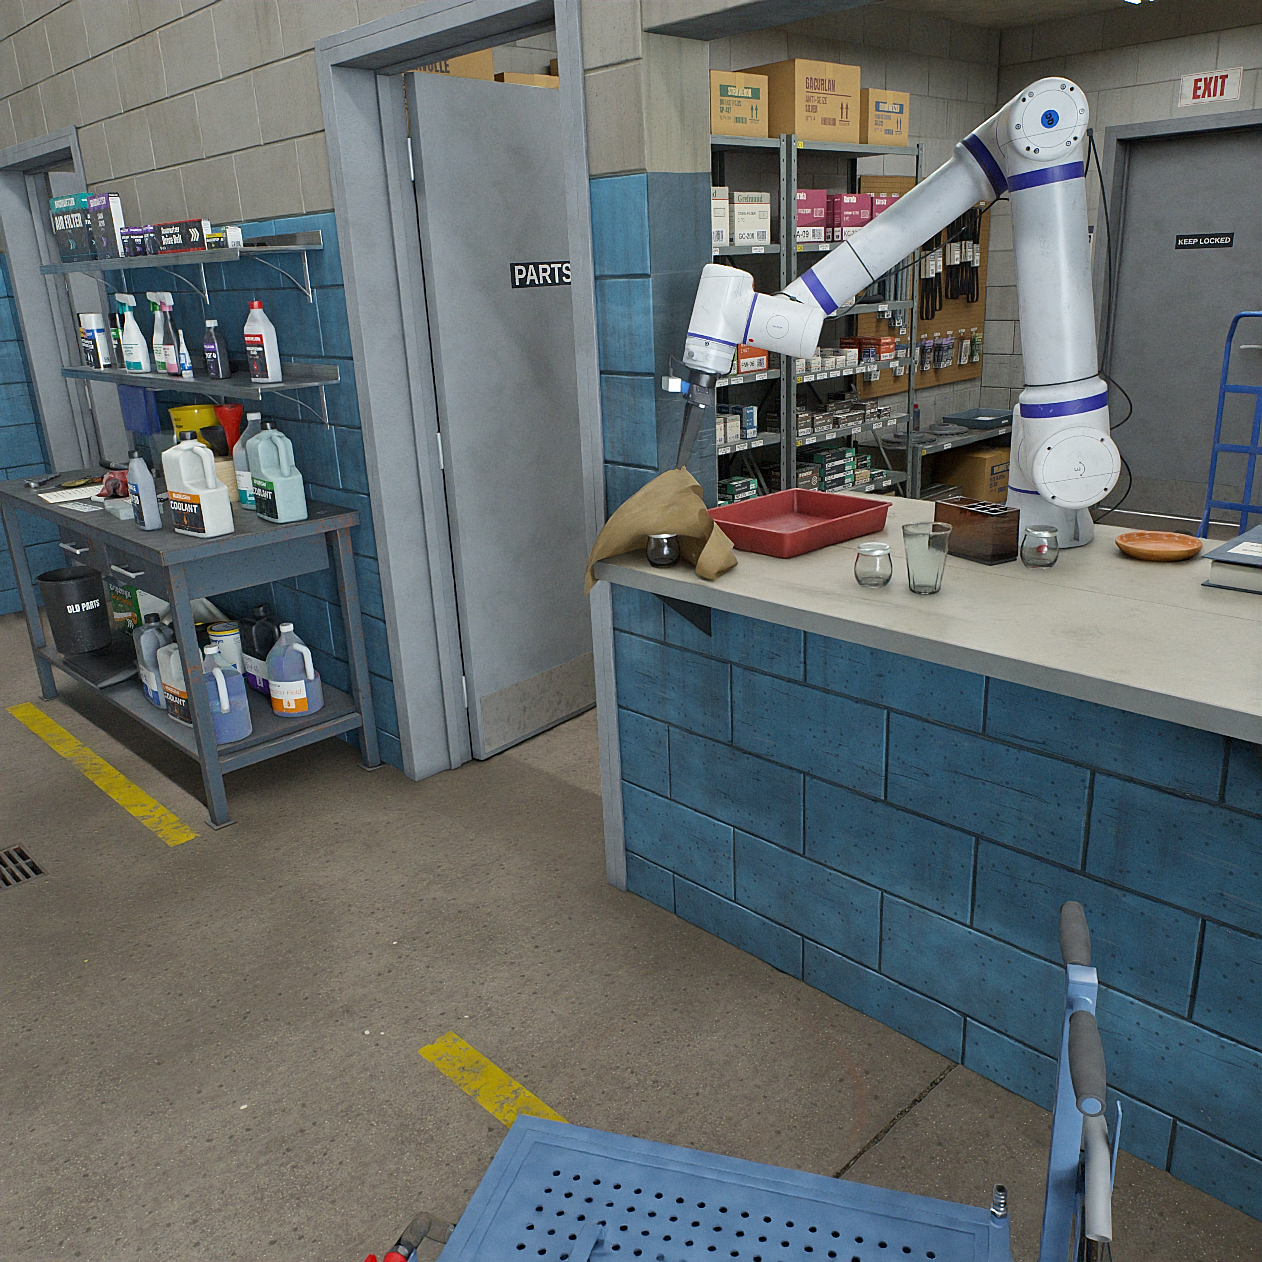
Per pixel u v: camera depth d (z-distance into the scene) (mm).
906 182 5958
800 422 5161
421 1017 2448
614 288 2373
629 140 2236
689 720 2558
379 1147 2088
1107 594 1964
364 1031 2411
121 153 4005
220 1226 1930
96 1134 2152
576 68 2272
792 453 5104
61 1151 2113
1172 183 6031
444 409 3321
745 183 5127
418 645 3476
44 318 5309
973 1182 1950
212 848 3219
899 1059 2255
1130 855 1844
